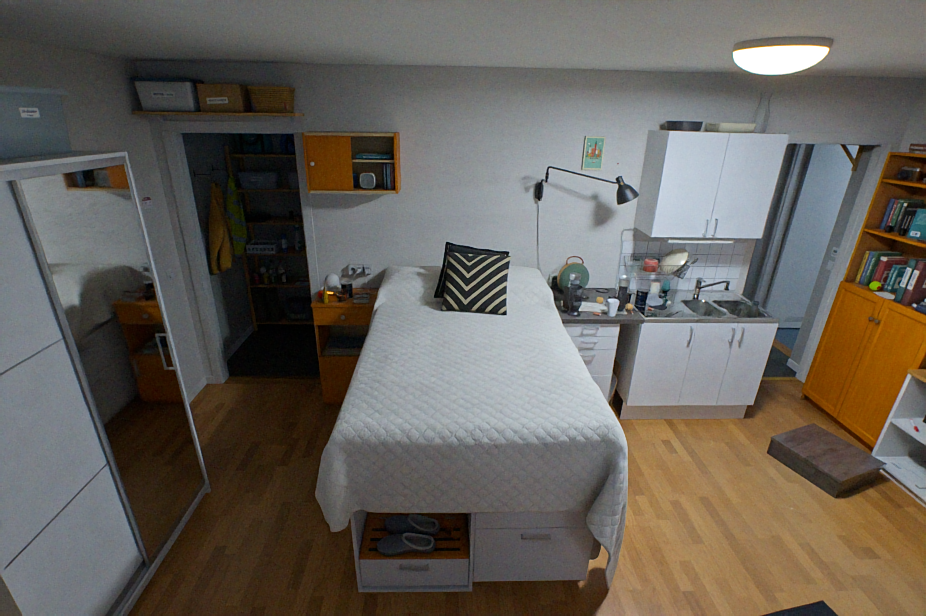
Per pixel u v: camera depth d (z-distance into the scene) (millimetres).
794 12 1420
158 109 3081
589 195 3564
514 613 2252
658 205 3253
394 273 3428
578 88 3271
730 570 2483
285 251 4848
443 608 2269
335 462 1936
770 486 3063
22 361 1659
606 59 2661
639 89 3282
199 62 3148
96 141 2792
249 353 4645
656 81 3264
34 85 2367
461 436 1948
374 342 2656
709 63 2726
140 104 3194
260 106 3093
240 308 4816
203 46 2400
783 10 1397
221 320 4402
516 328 2851
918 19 1477
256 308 5231
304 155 3174
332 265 3730
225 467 3146
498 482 2019
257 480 3042
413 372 2336
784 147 3119
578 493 2054
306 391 4034
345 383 3724
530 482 2024
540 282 3359
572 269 3573
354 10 1516
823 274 4173
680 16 1508
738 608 2287
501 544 2226
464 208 3581
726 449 3407
